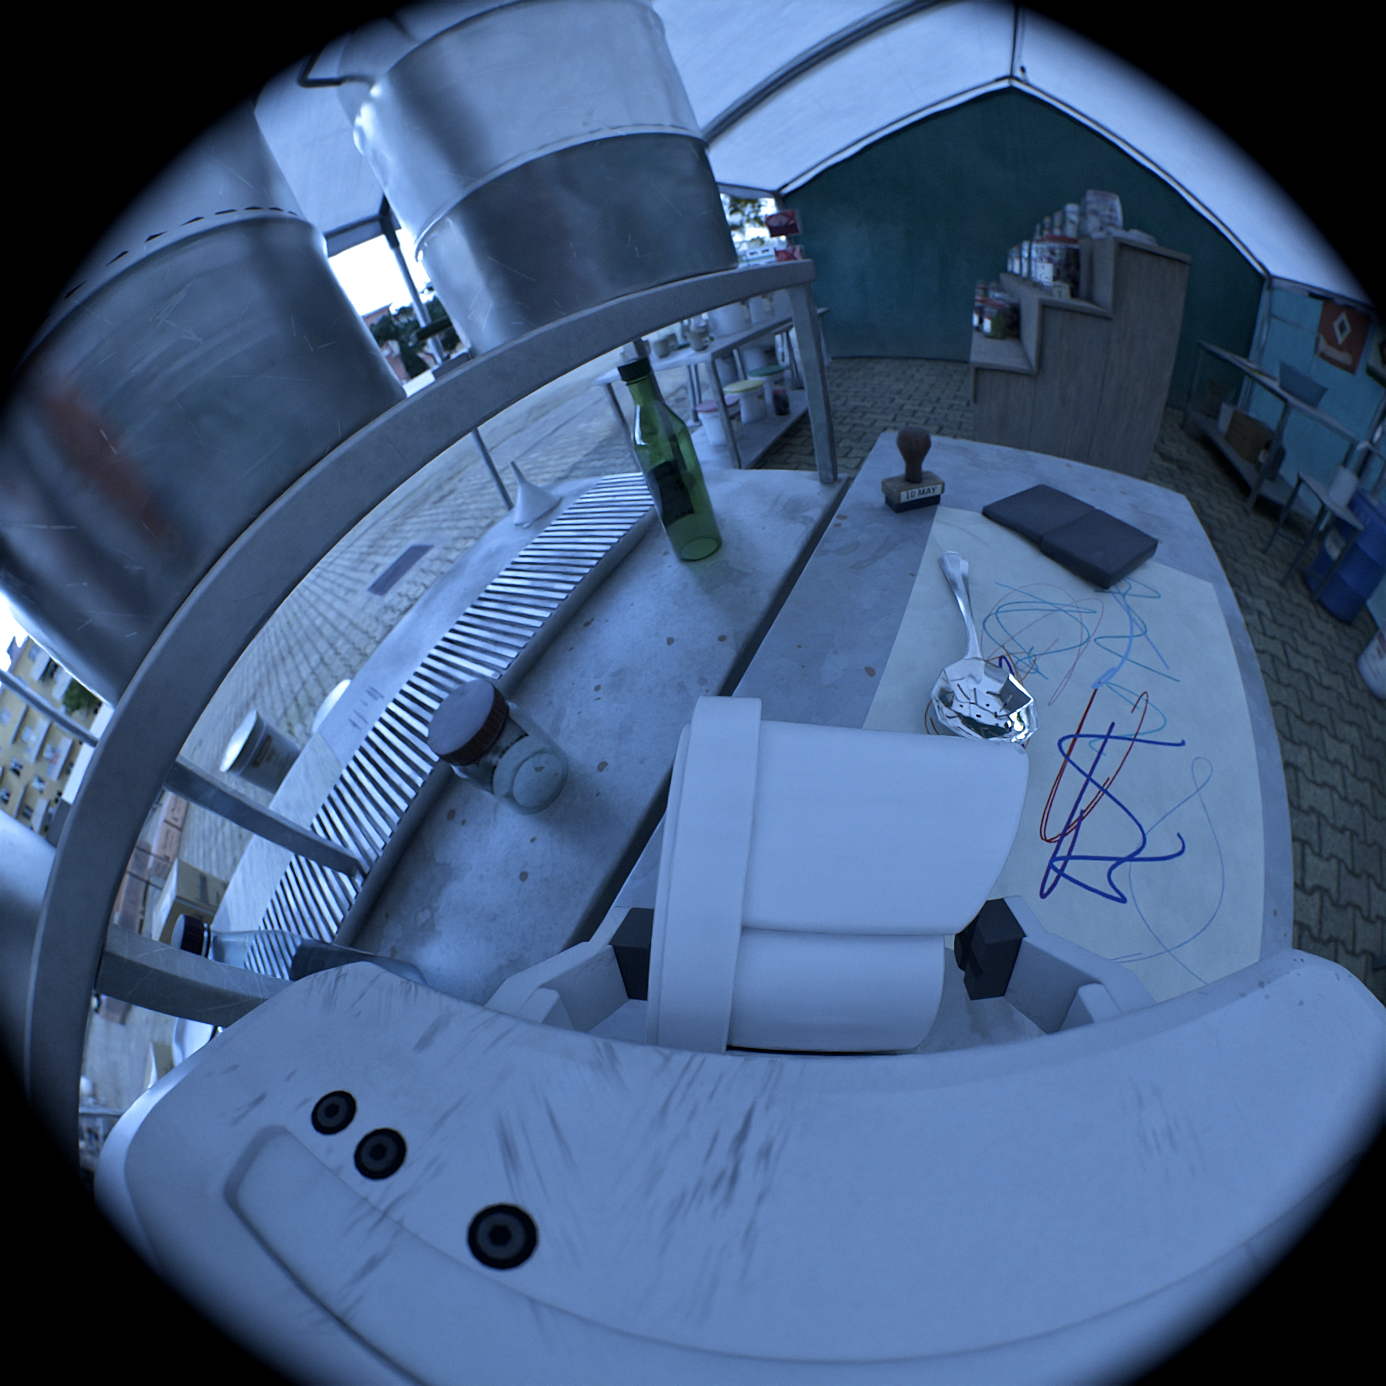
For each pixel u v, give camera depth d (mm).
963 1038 151
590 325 169
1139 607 241
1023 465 376
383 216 597
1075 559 264
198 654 81
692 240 208
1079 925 159
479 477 4216
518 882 348
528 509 770
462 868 371
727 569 508
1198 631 212
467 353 293
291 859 414
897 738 91
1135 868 161
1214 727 175
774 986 75
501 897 344
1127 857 165
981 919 76
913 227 2042
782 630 318
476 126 83
